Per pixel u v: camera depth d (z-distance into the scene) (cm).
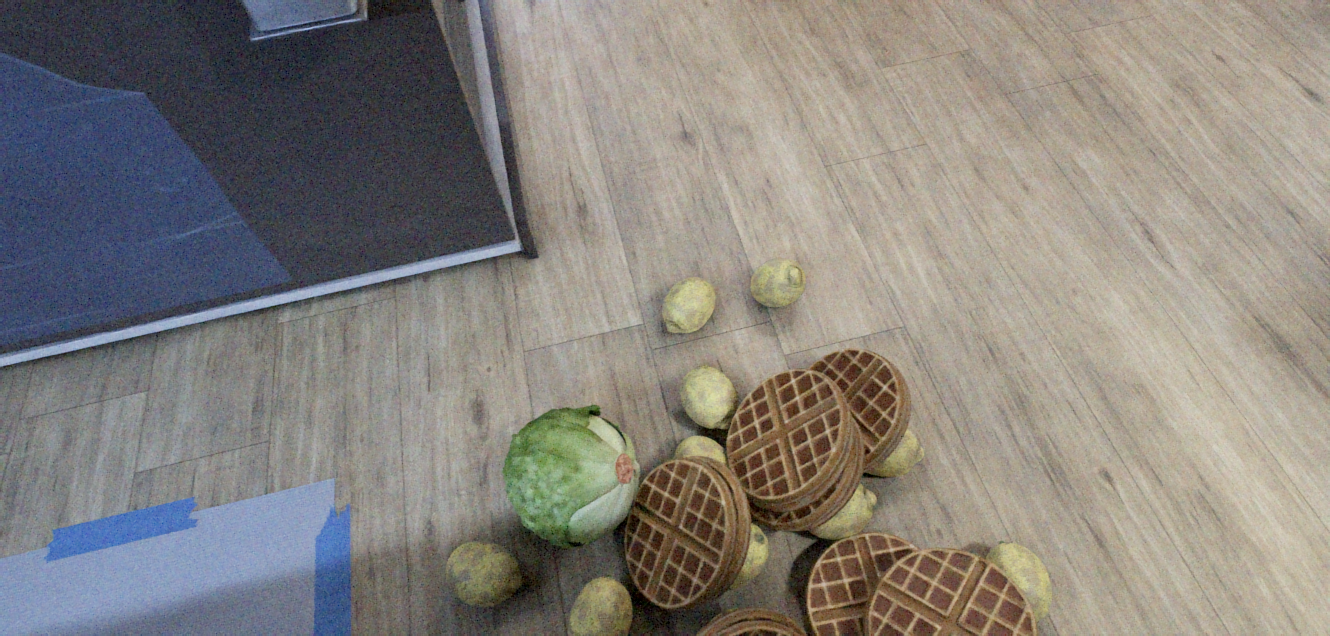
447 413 113.3
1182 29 151.7
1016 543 98.1
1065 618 92.8
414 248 114.0
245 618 98.2
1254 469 101.7
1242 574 94.5
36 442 114.5
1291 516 98.0
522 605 97.3
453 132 98.6
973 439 106.3
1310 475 100.8
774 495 91.8
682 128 144.1
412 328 122.2
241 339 122.9
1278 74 143.0
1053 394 109.4
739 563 88.4
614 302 122.7
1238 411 106.4
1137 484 101.5
